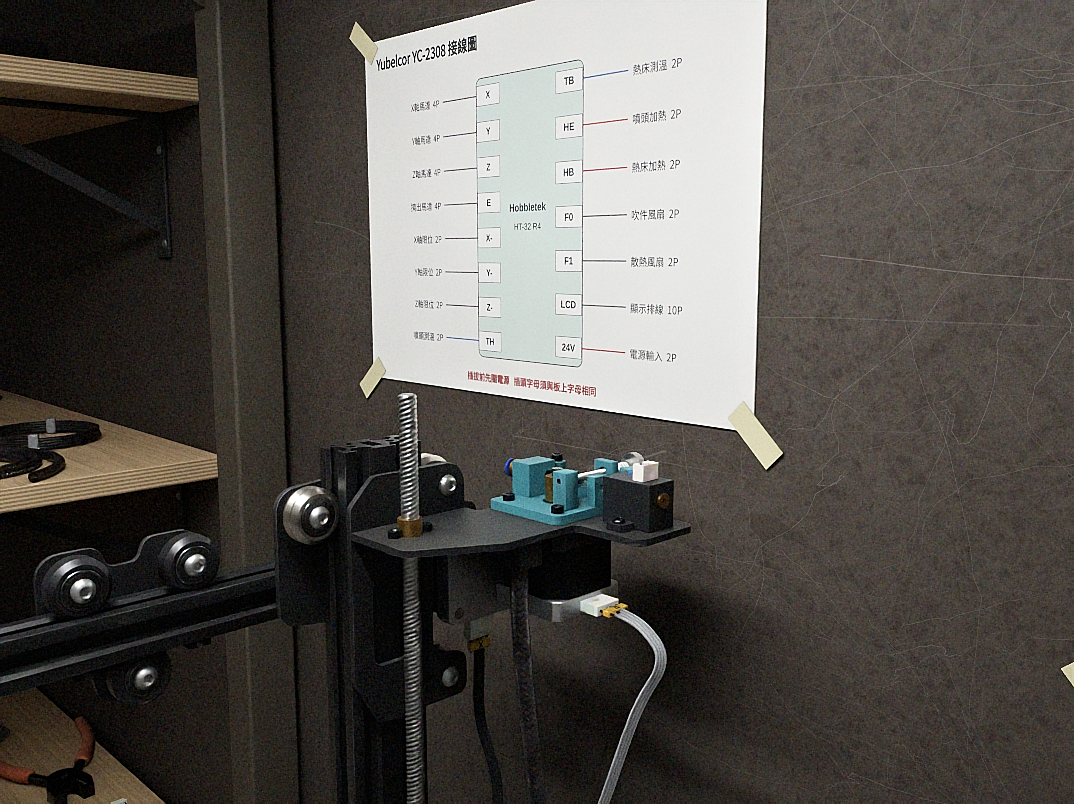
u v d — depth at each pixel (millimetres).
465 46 570
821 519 438
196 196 827
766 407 452
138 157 899
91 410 1045
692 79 461
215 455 839
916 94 389
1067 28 349
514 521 437
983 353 381
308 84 691
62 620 385
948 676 404
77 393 1069
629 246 498
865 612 427
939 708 408
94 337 1019
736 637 478
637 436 509
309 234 710
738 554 472
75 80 728
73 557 380
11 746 1096
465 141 578
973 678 397
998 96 367
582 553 442
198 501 885
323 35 672
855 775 439
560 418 548
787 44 426
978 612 392
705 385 474
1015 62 362
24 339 1174
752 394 455
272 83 725
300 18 690
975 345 382
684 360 481
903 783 423
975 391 384
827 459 433
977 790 400
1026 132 362
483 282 580
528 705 433
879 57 398
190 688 938
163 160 856
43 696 1219
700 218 466
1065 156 353
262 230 719
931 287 392
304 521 414
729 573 477
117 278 961
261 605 433
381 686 439
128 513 1002
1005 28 363
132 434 938
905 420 406
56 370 1108
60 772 1015
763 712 471
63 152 1026
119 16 897
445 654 463
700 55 457
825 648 443
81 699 1161
